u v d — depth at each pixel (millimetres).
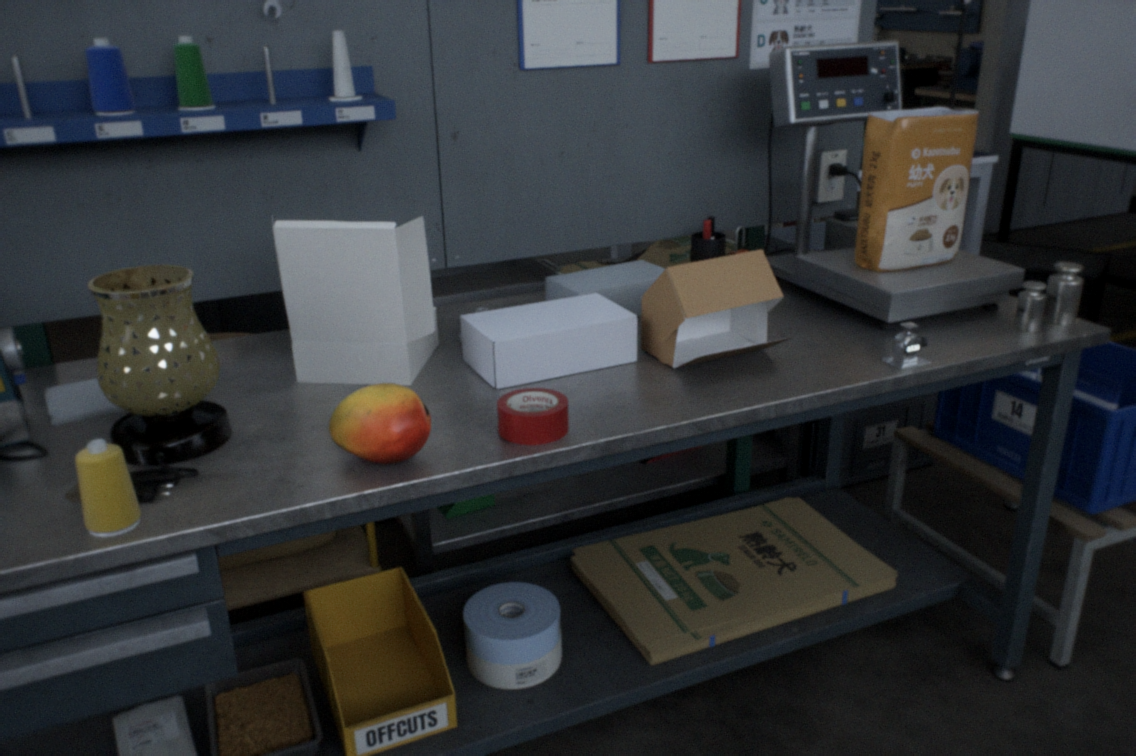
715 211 2317
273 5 1743
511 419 1456
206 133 1797
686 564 2296
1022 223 6037
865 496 3010
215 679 1377
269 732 1839
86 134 1585
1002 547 2732
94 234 1777
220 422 1481
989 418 2392
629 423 1528
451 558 2729
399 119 1933
